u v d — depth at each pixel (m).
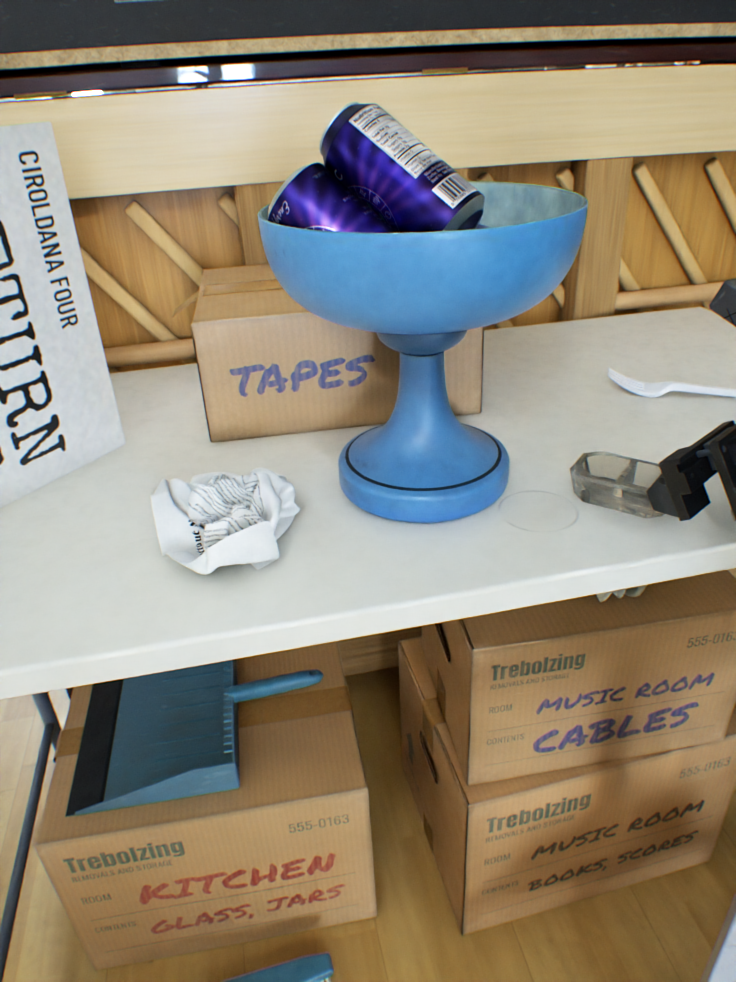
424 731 1.030
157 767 0.925
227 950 1.006
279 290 0.782
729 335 0.983
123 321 1.035
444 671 0.936
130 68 0.839
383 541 0.585
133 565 0.572
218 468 0.710
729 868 1.072
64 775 0.925
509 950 0.988
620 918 1.018
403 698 1.150
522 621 0.806
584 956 0.976
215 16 0.815
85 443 0.726
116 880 0.896
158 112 0.868
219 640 0.497
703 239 1.160
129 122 0.867
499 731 0.841
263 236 0.520
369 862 0.967
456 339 0.573
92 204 0.952
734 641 0.830
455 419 0.633
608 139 0.996
